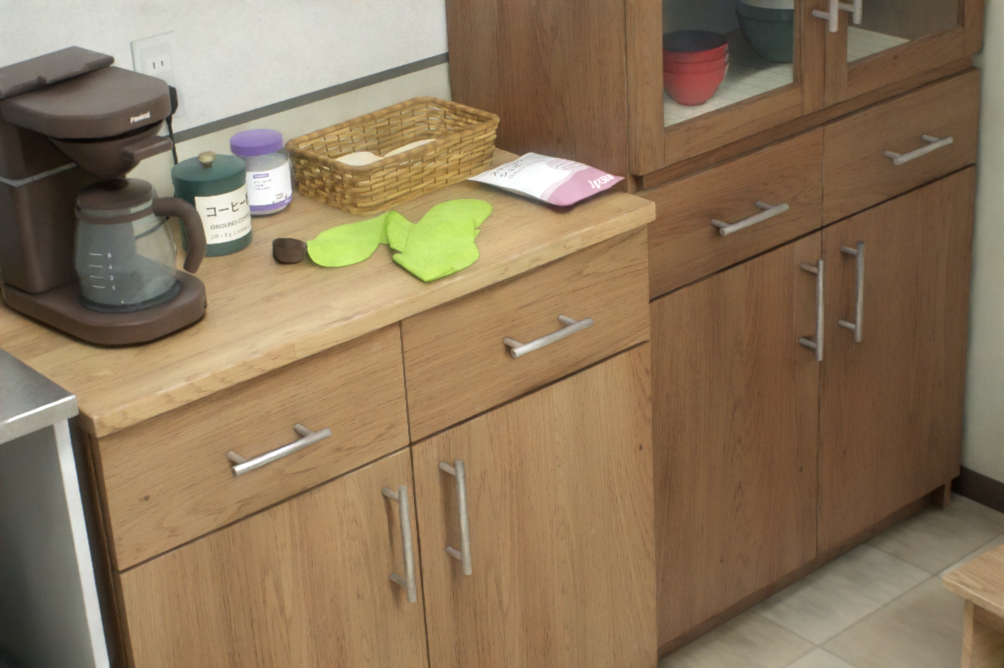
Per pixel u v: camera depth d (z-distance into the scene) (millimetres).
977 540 3394
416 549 2533
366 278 2436
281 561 2384
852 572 3323
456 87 2929
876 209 3058
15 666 2472
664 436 2878
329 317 2334
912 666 3064
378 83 2867
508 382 2554
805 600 3252
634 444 2760
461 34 2878
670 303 2798
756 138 2828
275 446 2323
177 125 2658
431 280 2415
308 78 2780
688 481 2947
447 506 2547
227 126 2712
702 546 3018
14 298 2373
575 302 2593
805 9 2804
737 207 2833
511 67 2812
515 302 2519
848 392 3154
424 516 2524
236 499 2308
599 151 2720
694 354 2867
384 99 2883
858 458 3229
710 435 2949
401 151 2801
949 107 3107
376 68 2856
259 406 2289
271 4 2701
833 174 2960
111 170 2237
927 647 3109
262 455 2264
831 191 2969
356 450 2412
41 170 2302
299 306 2368
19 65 2319
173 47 2609
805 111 2871
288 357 2281
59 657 2352
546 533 2692
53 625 2332
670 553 2970
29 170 2290
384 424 2430
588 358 2643
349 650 2506
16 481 2273
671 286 2788
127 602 2245
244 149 2603
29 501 2261
